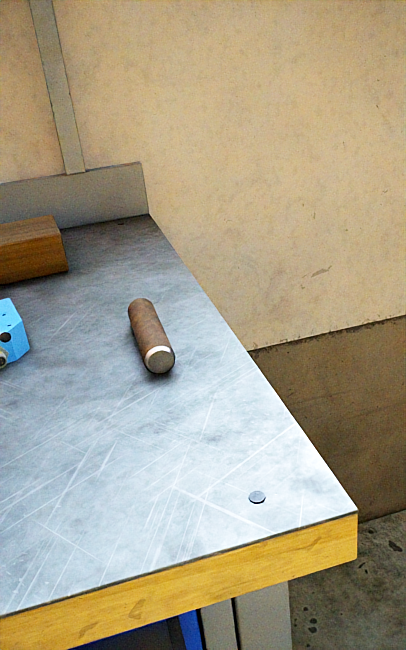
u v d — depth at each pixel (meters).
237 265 1.062
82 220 0.897
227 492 0.349
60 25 0.831
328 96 0.976
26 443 0.414
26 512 0.352
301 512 0.328
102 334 0.556
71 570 0.309
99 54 0.860
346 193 1.060
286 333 1.152
